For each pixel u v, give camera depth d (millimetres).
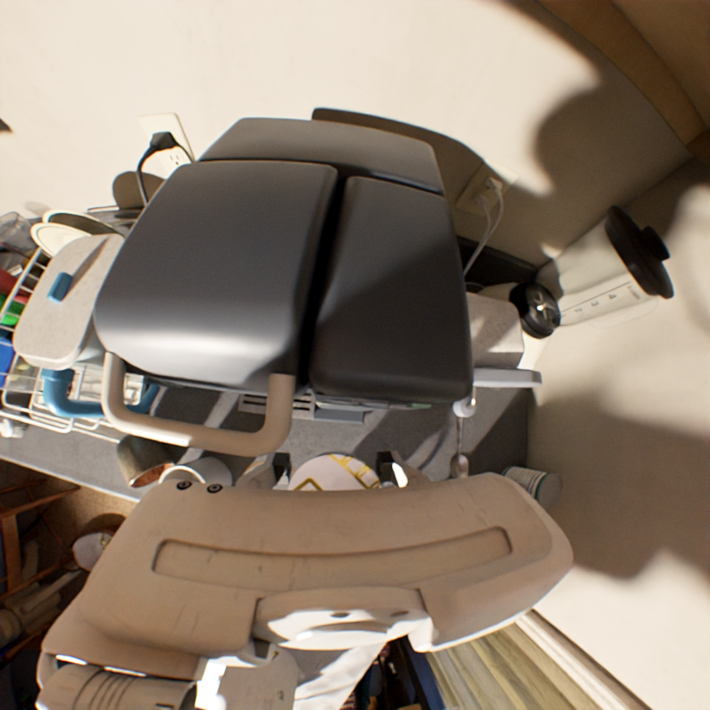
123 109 140
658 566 140
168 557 52
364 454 382
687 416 160
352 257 106
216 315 85
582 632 180
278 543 69
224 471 308
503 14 80
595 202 250
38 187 192
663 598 119
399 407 147
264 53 122
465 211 357
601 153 173
